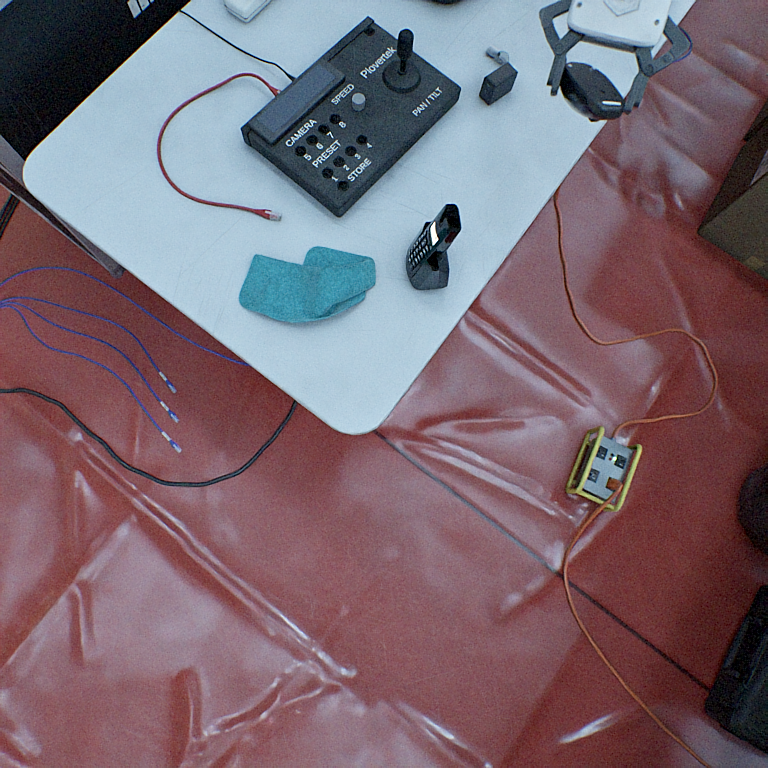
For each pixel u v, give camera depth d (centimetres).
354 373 89.1
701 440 166.4
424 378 165.5
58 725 139.4
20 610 145.0
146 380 160.5
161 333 163.8
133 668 143.7
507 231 96.1
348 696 145.5
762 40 202.0
